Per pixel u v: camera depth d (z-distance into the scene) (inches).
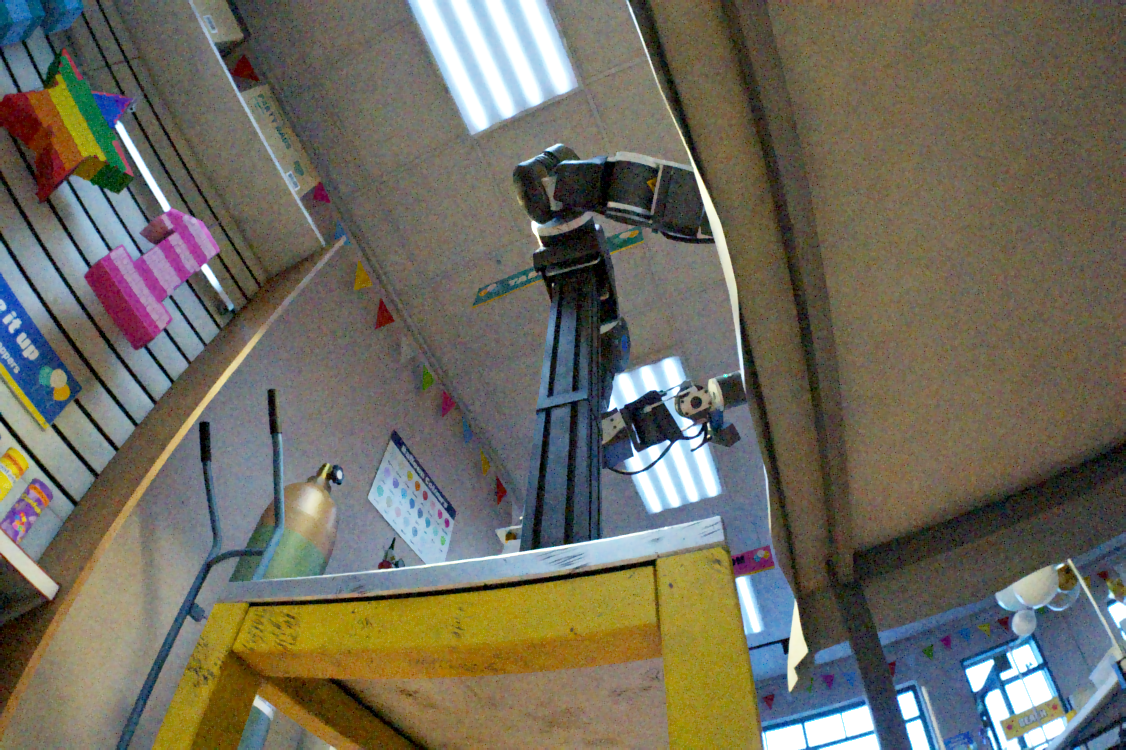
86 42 48.04
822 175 15.71
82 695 34.18
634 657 8.96
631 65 90.24
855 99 14.30
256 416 69.36
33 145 38.05
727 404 34.93
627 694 12.73
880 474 23.01
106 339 48.42
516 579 9.82
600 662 9.09
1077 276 16.93
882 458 22.44
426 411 115.91
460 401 130.73
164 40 56.71
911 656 196.16
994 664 153.51
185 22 55.73
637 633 8.46
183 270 53.55
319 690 12.49
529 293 116.75
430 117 95.86
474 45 86.00
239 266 71.84
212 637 10.38
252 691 10.27
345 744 13.13
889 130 14.73
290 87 91.46
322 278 92.63
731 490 149.64
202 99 61.99
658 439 34.51
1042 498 22.92
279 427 49.05
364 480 88.88
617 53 89.11
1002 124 14.15
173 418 44.57
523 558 10.12
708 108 14.79
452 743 15.61
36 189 40.98
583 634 8.57
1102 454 22.55
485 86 90.11
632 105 94.34
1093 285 17.08
